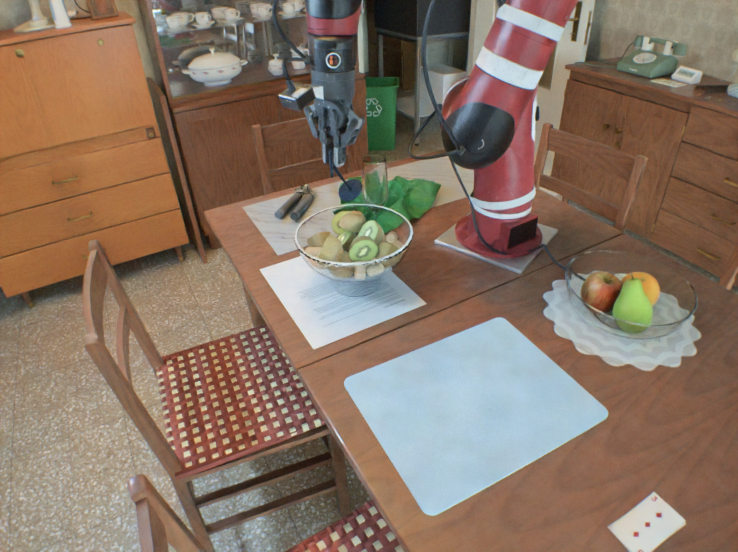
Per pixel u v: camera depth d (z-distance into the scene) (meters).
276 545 1.328
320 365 0.849
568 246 1.138
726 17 2.016
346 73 0.789
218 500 1.134
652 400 0.756
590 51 2.702
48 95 1.817
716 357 0.825
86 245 2.185
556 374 0.807
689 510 0.602
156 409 1.739
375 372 0.826
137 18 2.204
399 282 1.041
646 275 0.899
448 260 1.105
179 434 1.104
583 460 0.675
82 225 2.133
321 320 0.947
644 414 0.735
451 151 0.831
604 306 0.898
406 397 0.779
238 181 2.452
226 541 1.338
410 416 0.748
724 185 1.857
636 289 0.840
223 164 2.368
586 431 0.715
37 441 1.623
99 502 1.436
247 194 2.513
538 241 1.124
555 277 1.038
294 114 2.421
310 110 0.878
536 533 0.593
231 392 1.205
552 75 2.724
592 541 0.580
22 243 2.034
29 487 1.474
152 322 2.146
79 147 1.989
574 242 1.151
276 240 1.200
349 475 1.506
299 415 1.140
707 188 1.924
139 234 2.290
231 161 2.381
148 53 2.306
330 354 0.872
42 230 2.053
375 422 0.741
